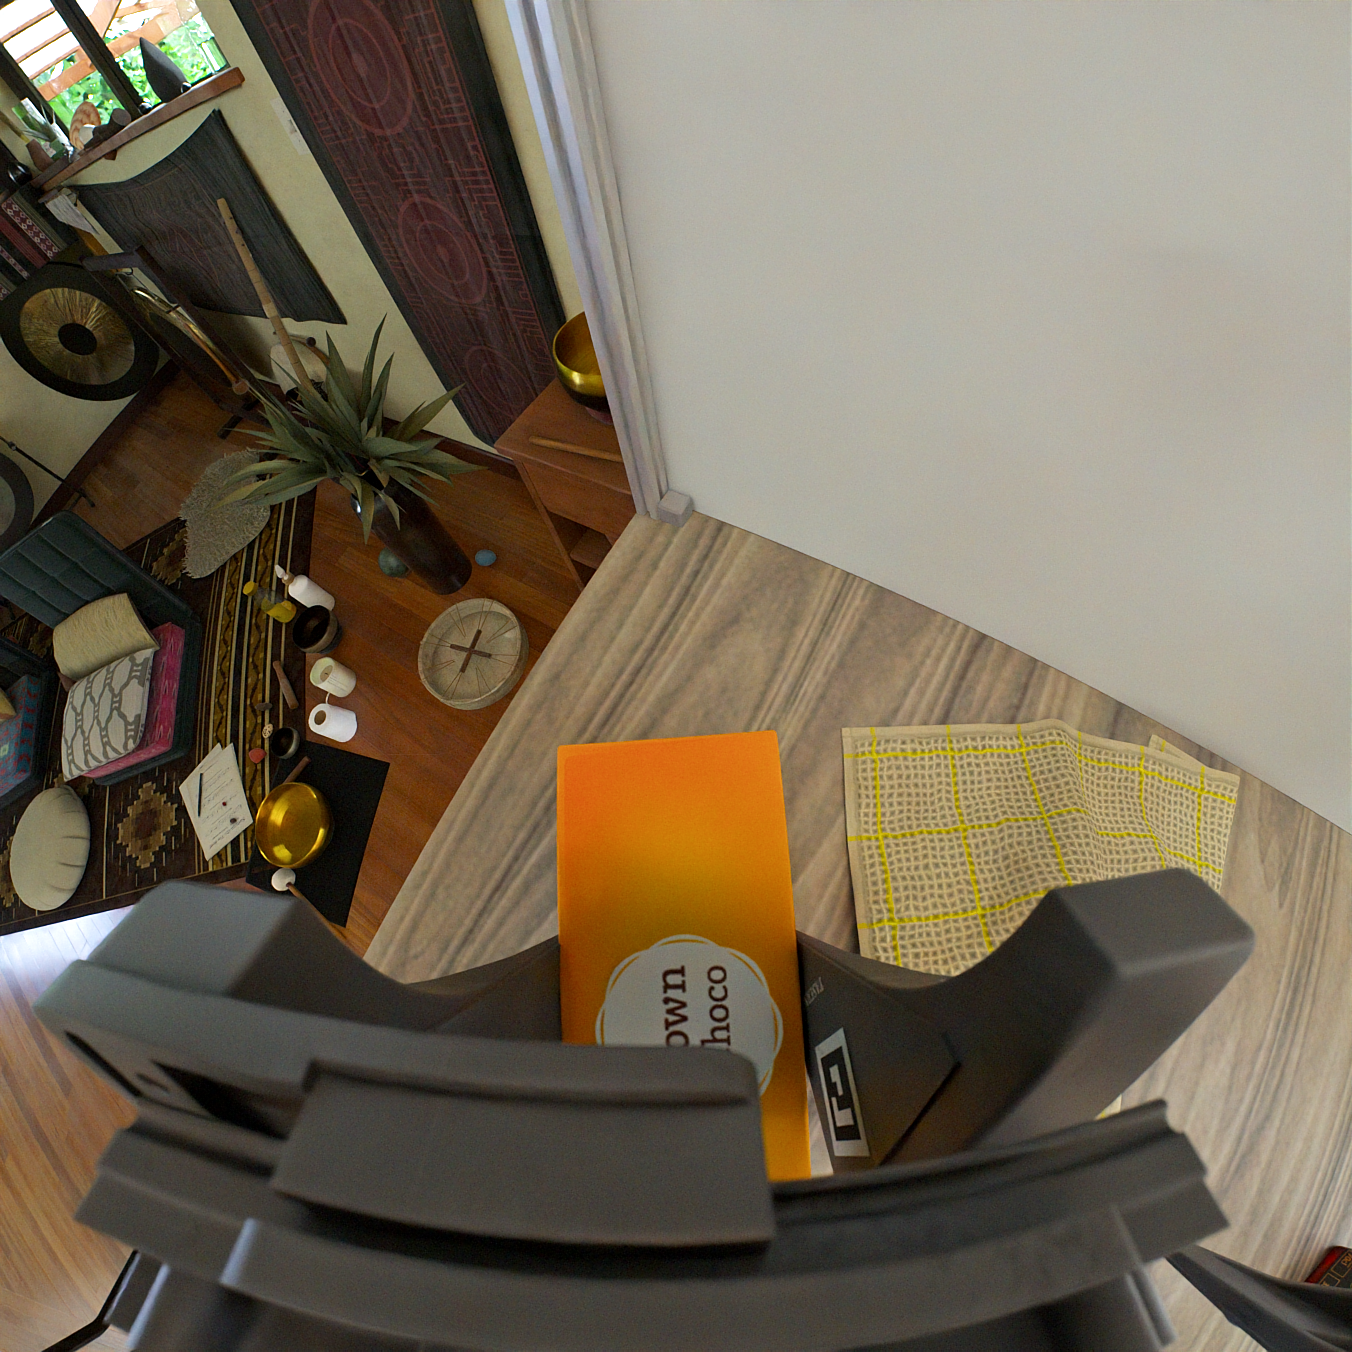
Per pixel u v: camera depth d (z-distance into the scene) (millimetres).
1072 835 243
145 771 1310
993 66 88
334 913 1141
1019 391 176
